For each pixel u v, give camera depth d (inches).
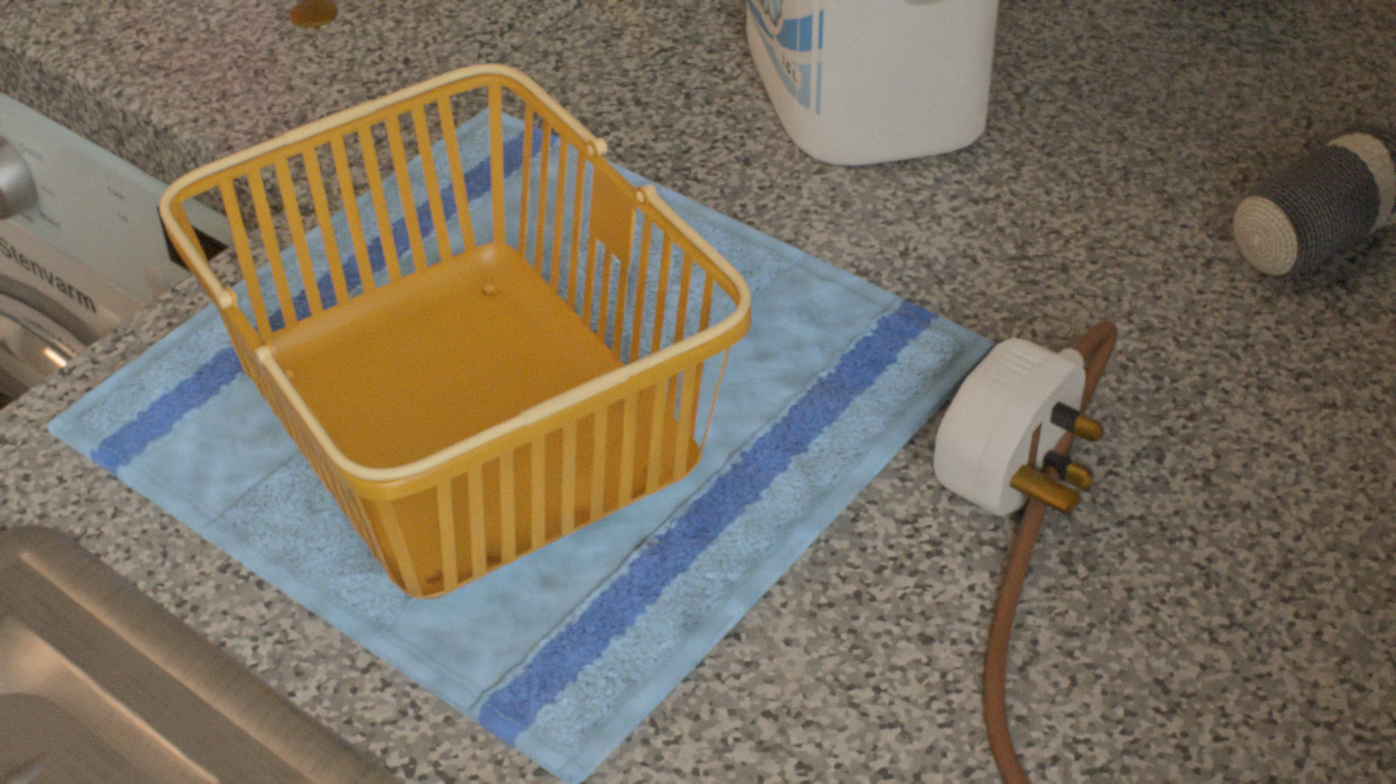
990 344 26.05
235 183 30.35
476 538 21.83
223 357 26.17
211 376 25.89
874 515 23.94
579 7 33.10
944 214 28.49
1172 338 26.32
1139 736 21.27
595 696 21.71
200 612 22.94
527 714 21.53
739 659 22.28
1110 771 20.92
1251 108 30.52
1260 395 25.42
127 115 31.48
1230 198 28.70
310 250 27.90
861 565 23.33
